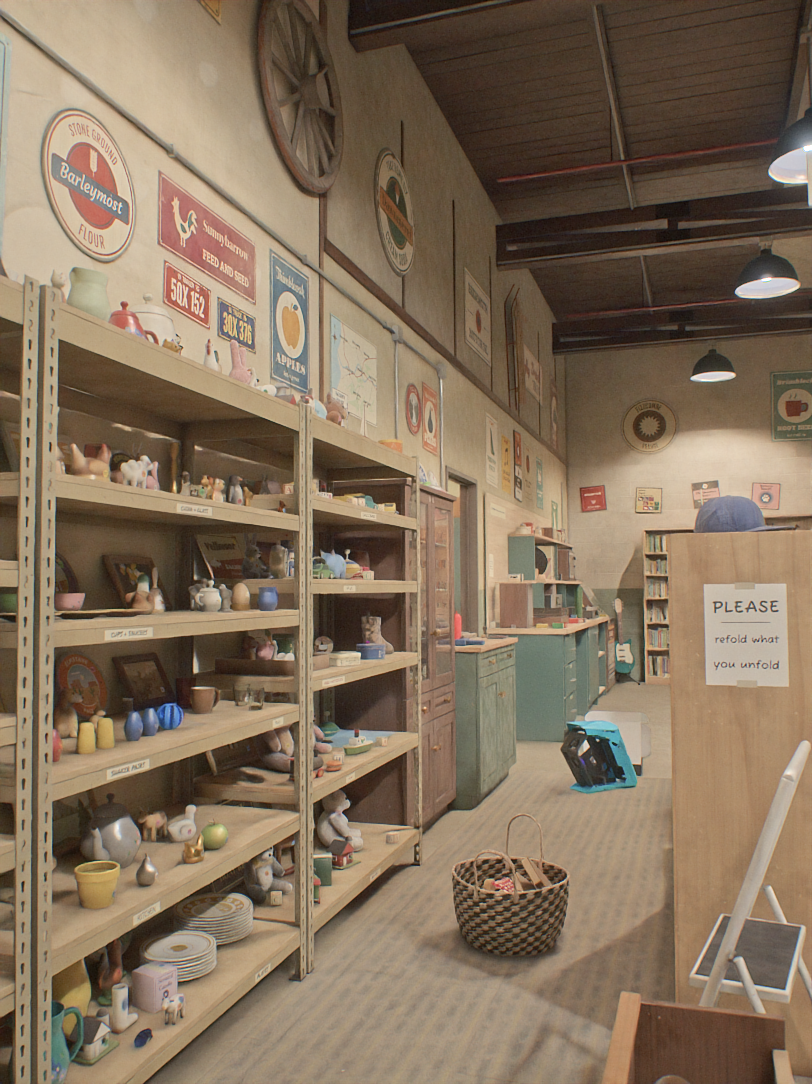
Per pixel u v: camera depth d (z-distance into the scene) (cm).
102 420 271.6
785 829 224.1
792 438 1124.7
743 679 228.9
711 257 943.9
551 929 297.0
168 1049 209.9
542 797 524.3
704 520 240.6
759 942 185.6
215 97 340.2
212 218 335.6
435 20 459.1
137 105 291.8
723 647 230.8
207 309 330.9
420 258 591.3
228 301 346.7
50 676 175.1
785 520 1120.7
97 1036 200.5
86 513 254.1
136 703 270.0
